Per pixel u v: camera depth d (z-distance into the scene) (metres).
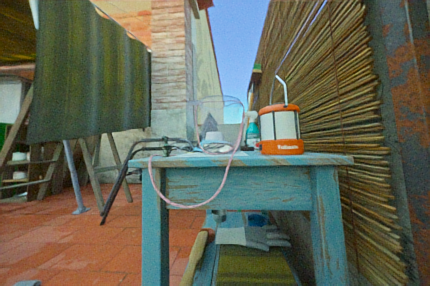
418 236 0.169
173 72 1.686
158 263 0.226
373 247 0.218
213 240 0.521
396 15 0.180
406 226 0.200
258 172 0.243
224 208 0.242
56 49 0.805
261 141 0.283
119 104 1.197
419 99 0.162
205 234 0.482
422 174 0.163
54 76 0.790
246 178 0.244
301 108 0.420
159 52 1.721
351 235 0.264
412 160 0.171
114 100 1.165
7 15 1.111
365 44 0.216
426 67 0.162
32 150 1.343
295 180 0.237
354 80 0.238
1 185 1.324
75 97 0.868
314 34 0.342
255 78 0.971
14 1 0.984
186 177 0.252
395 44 0.183
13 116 1.587
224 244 0.453
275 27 0.618
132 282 0.499
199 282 0.363
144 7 2.126
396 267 0.187
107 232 0.800
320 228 0.214
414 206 0.172
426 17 0.167
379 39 0.225
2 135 1.359
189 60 1.875
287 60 0.514
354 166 0.246
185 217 0.948
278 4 0.556
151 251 0.228
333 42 0.277
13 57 1.936
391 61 0.188
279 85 0.594
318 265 0.224
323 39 0.306
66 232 0.810
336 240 0.209
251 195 0.241
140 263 0.580
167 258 0.249
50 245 0.703
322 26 0.311
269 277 0.336
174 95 1.662
